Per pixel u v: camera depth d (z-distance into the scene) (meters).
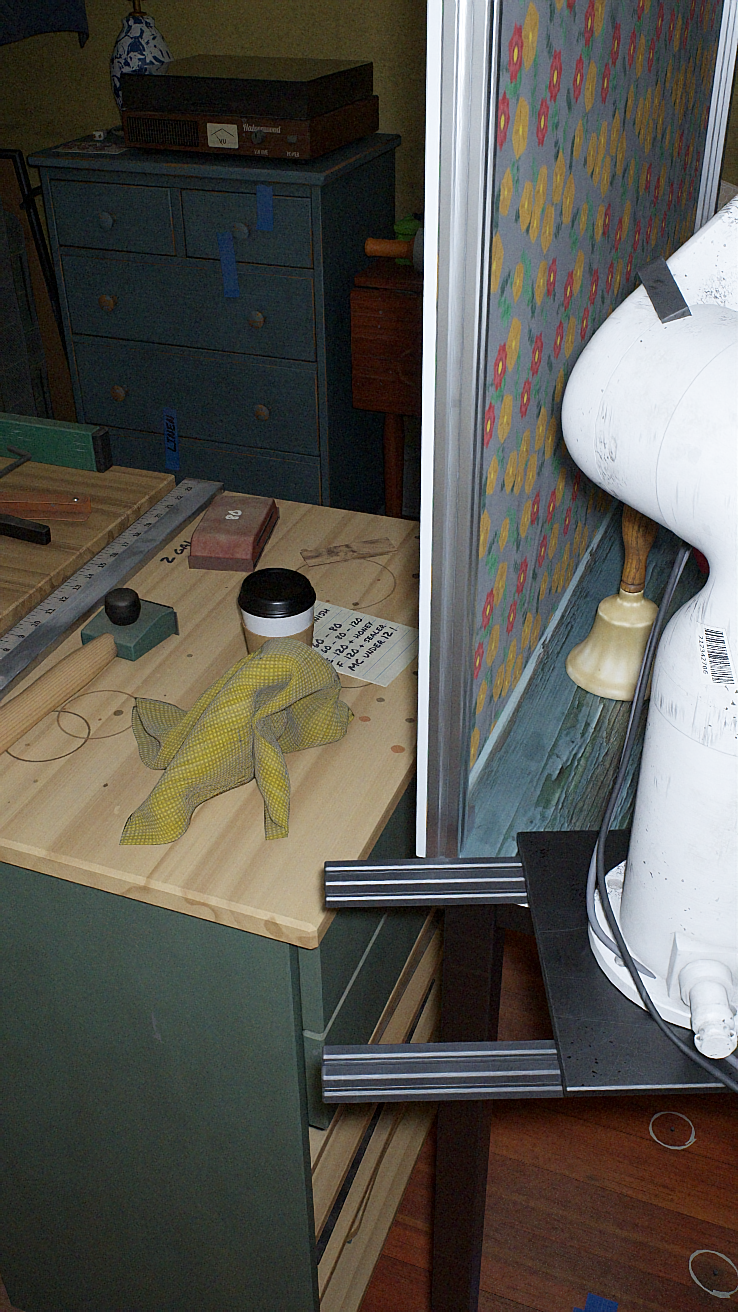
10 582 1.241
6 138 3.043
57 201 2.523
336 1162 1.220
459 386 0.558
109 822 0.922
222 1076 0.997
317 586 1.227
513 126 0.594
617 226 0.891
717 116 1.226
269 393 2.579
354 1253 1.389
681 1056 0.565
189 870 0.876
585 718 0.838
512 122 0.591
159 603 1.201
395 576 1.242
